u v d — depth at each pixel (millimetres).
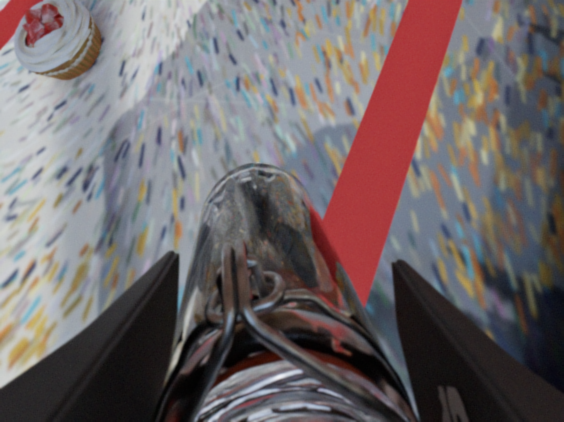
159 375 62
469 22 273
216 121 268
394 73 263
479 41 265
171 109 279
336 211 227
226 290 52
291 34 293
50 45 268
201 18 316
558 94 238
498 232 208
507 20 269
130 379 51
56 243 245
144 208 247
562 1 269
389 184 229
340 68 272
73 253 240
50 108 297
